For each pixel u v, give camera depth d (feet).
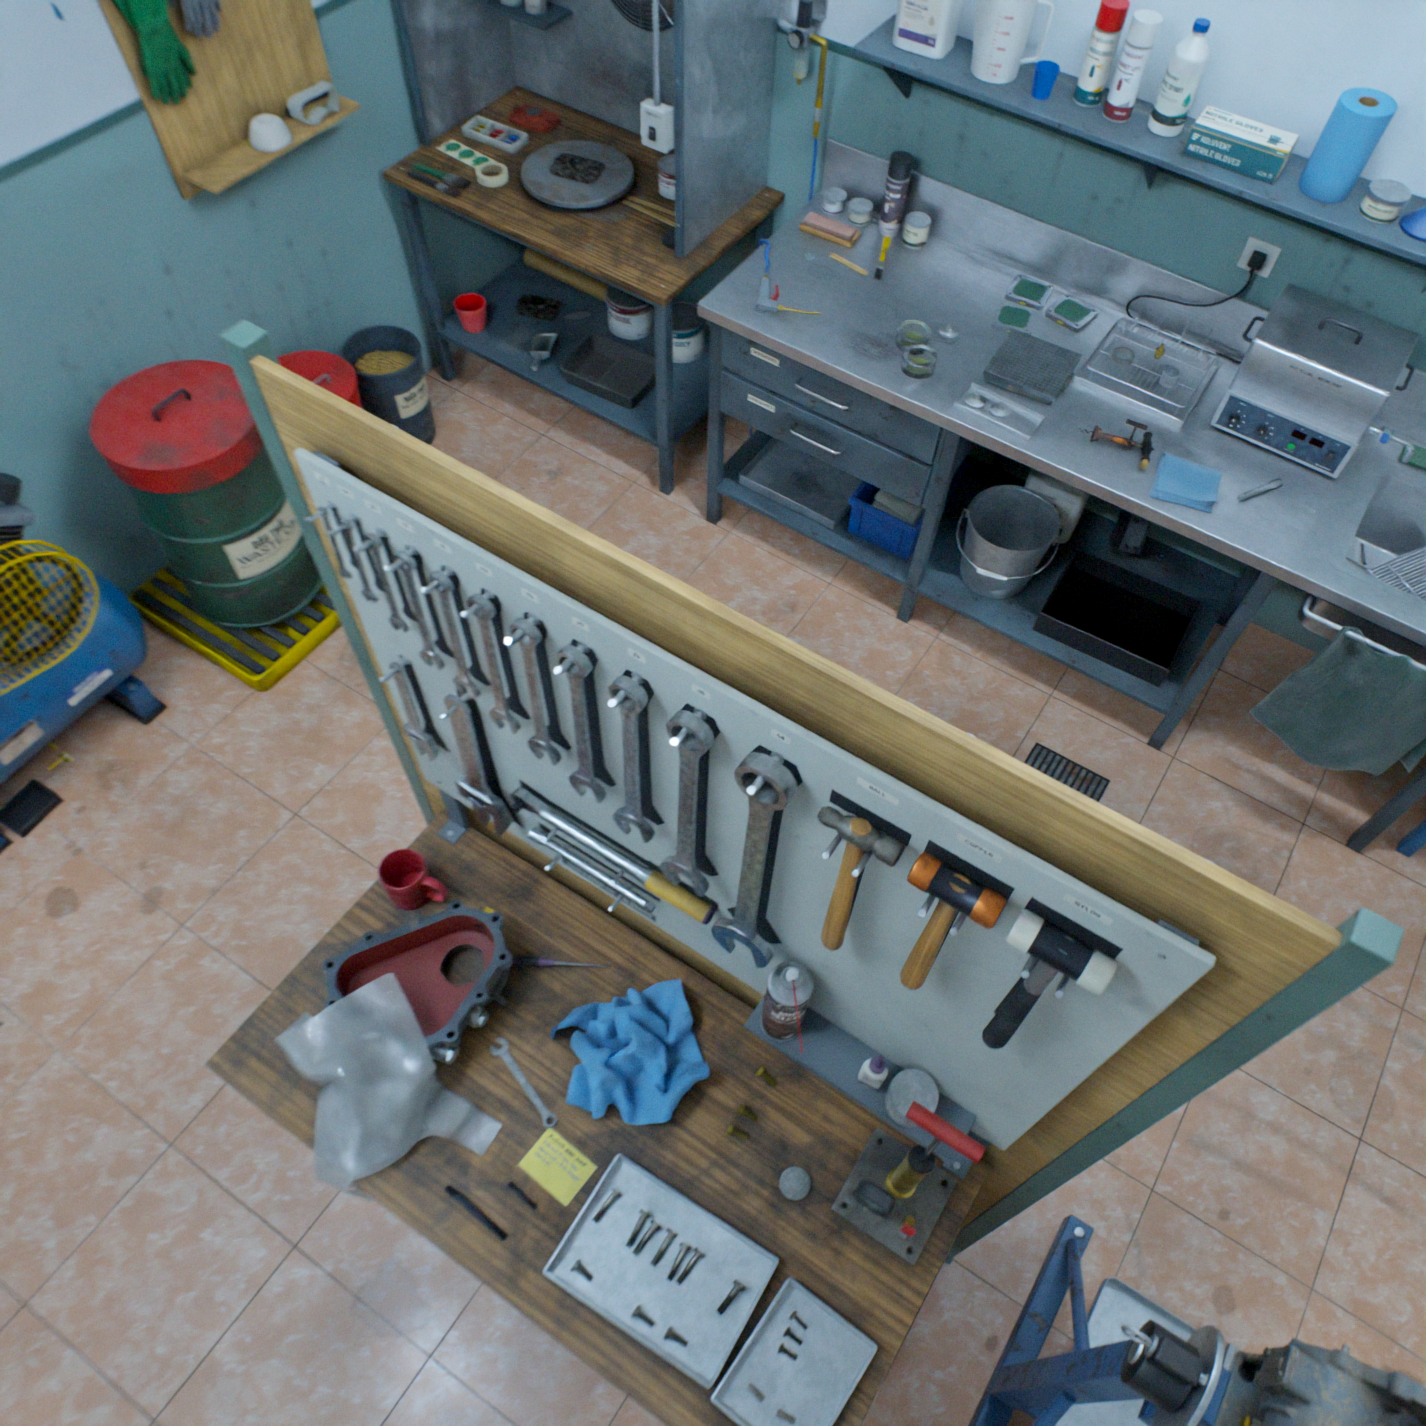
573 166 10.896
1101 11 8.091
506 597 4.284
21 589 8.691
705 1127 6.071
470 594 4.445
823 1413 5.358
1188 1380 4.959
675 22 8.824
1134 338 9.877
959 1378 7.893
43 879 9.671
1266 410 8.889
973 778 3.569
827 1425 5.302
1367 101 7.685
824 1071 5.527
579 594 4.161
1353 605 8.355
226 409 9.442
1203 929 3.459
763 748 3.994
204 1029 9.025
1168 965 3.522
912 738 3.600
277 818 10.086
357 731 10.624
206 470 9.229
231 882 9.730
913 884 3.776
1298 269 9.002
